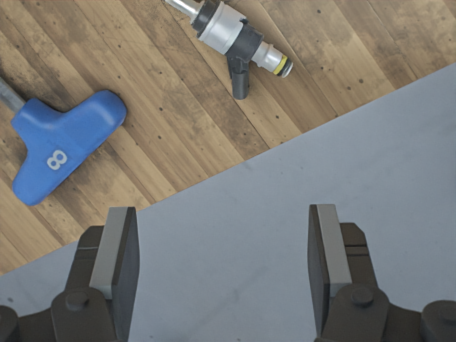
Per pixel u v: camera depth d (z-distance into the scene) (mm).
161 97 409
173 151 427
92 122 412
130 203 463
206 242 1713
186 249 1750
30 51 425
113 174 454
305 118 382
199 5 351
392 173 1428
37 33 416
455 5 323
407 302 1589
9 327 166
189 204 1667
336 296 174
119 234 198
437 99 1310
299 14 352
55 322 167
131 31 392
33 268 2008
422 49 339
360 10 340
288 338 1788
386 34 341
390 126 1374
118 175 453
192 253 1750
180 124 414
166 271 1818
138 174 447
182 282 1818
